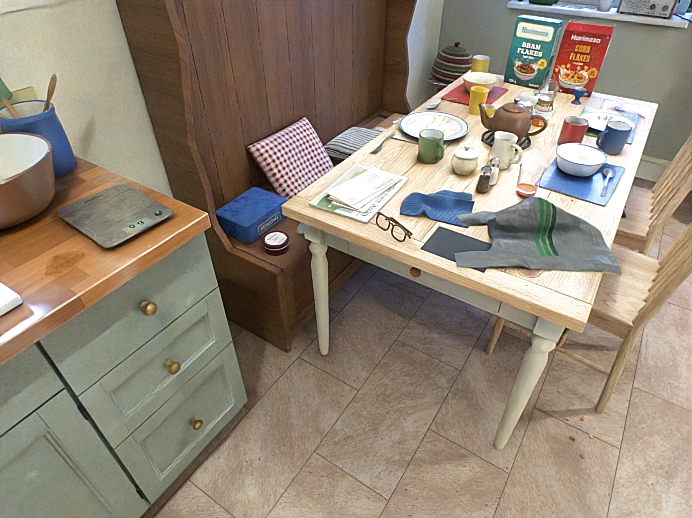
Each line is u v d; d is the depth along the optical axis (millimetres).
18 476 915
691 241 1410
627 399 1713
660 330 1977
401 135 1729
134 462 1188
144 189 1131
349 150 2161
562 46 1989
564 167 1470
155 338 1092
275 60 1838
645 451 1556
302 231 1762
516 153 1626
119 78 1387
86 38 1268
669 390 1743
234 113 1752
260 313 1820
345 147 2175
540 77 2088
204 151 1692
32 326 787
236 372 1451
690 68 2561
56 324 825
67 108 1291
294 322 1877
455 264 1153
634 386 1757
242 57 1686
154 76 1365
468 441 1585
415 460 1533
